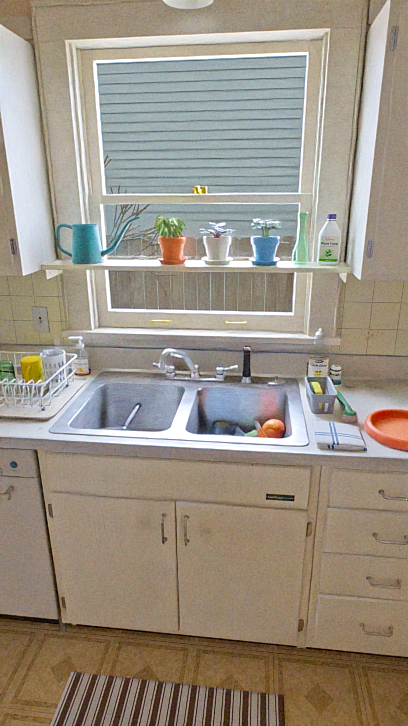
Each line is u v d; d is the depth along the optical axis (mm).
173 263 1720
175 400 1880
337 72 1566
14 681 1671
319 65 1660
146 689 1630
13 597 1754
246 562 1567
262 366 1952
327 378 1739
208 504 1511
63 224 1761
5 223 1565
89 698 1604
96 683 1651
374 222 1441
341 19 1515
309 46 1644
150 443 1436
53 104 1702
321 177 1681
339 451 1386
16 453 1524
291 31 1552
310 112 1712
